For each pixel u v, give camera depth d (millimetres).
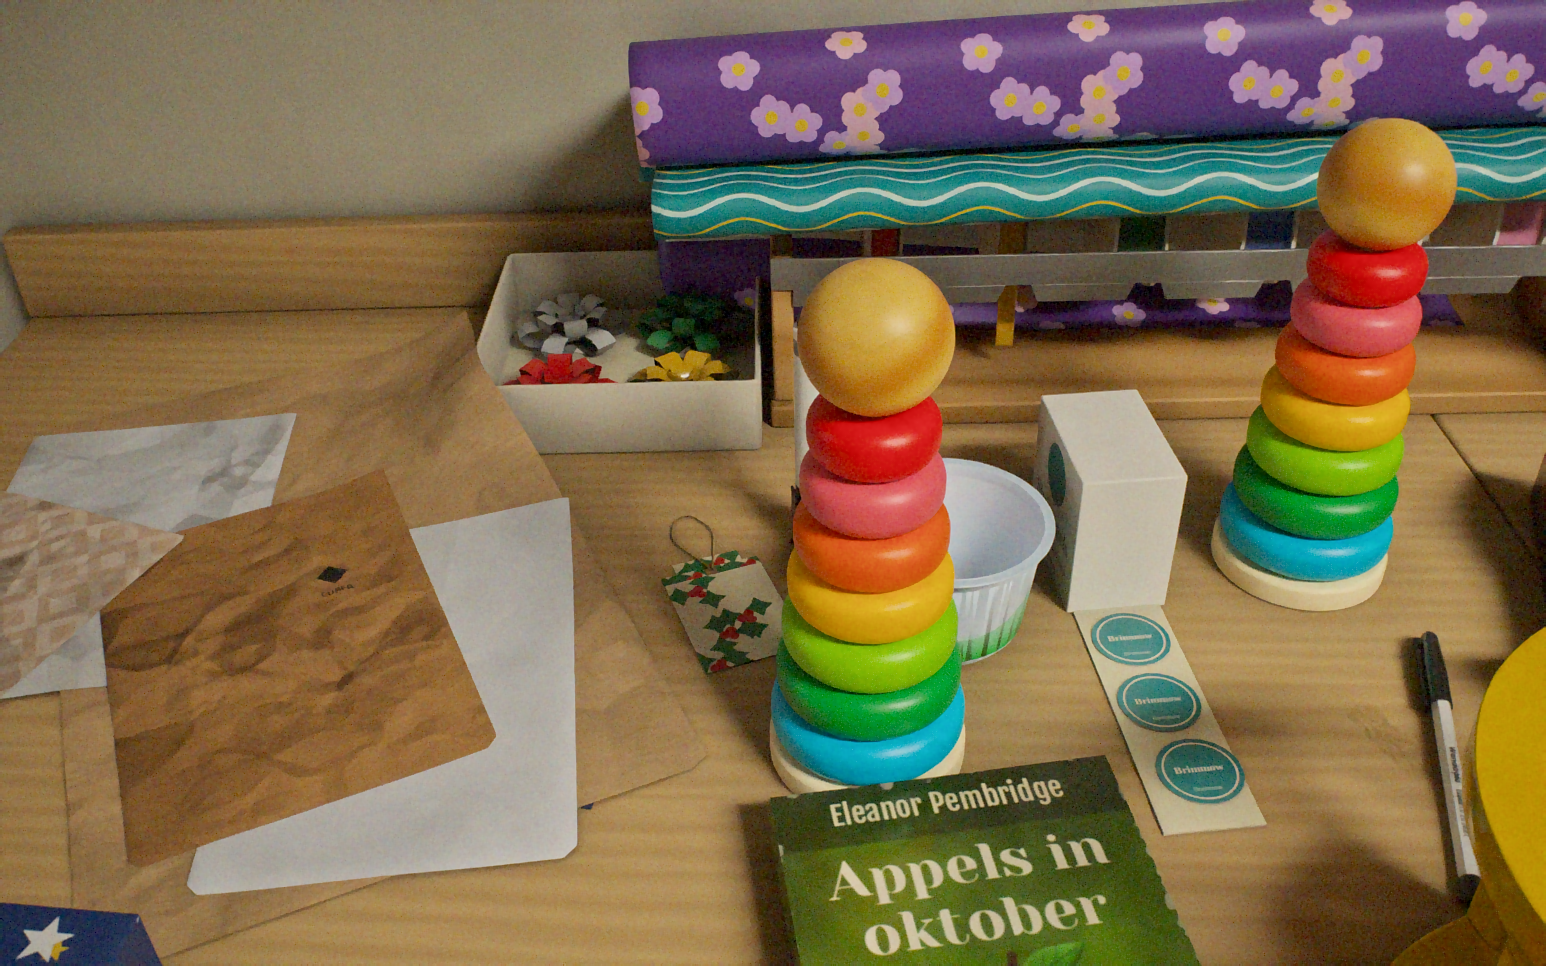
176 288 908
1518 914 327
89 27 829
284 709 606
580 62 846
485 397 741
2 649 643
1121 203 694
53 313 918
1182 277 742
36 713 612
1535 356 814
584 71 849
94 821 558
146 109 859
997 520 656
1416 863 531
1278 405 621
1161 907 486
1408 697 604
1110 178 690
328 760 581
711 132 697
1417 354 818
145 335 897
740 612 659
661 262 862
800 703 539
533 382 785
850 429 476
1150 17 682
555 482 751
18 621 660
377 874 532
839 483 489
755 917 517
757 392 751
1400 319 583
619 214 892
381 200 896
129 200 894
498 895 527
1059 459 648
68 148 873
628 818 557
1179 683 612
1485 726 368
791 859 506
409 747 586
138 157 877
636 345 865
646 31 835
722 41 690
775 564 689
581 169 885
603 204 899
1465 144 709
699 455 770
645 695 610
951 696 543
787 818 522
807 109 691
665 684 617
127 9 824
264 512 727
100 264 898
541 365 802
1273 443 630
